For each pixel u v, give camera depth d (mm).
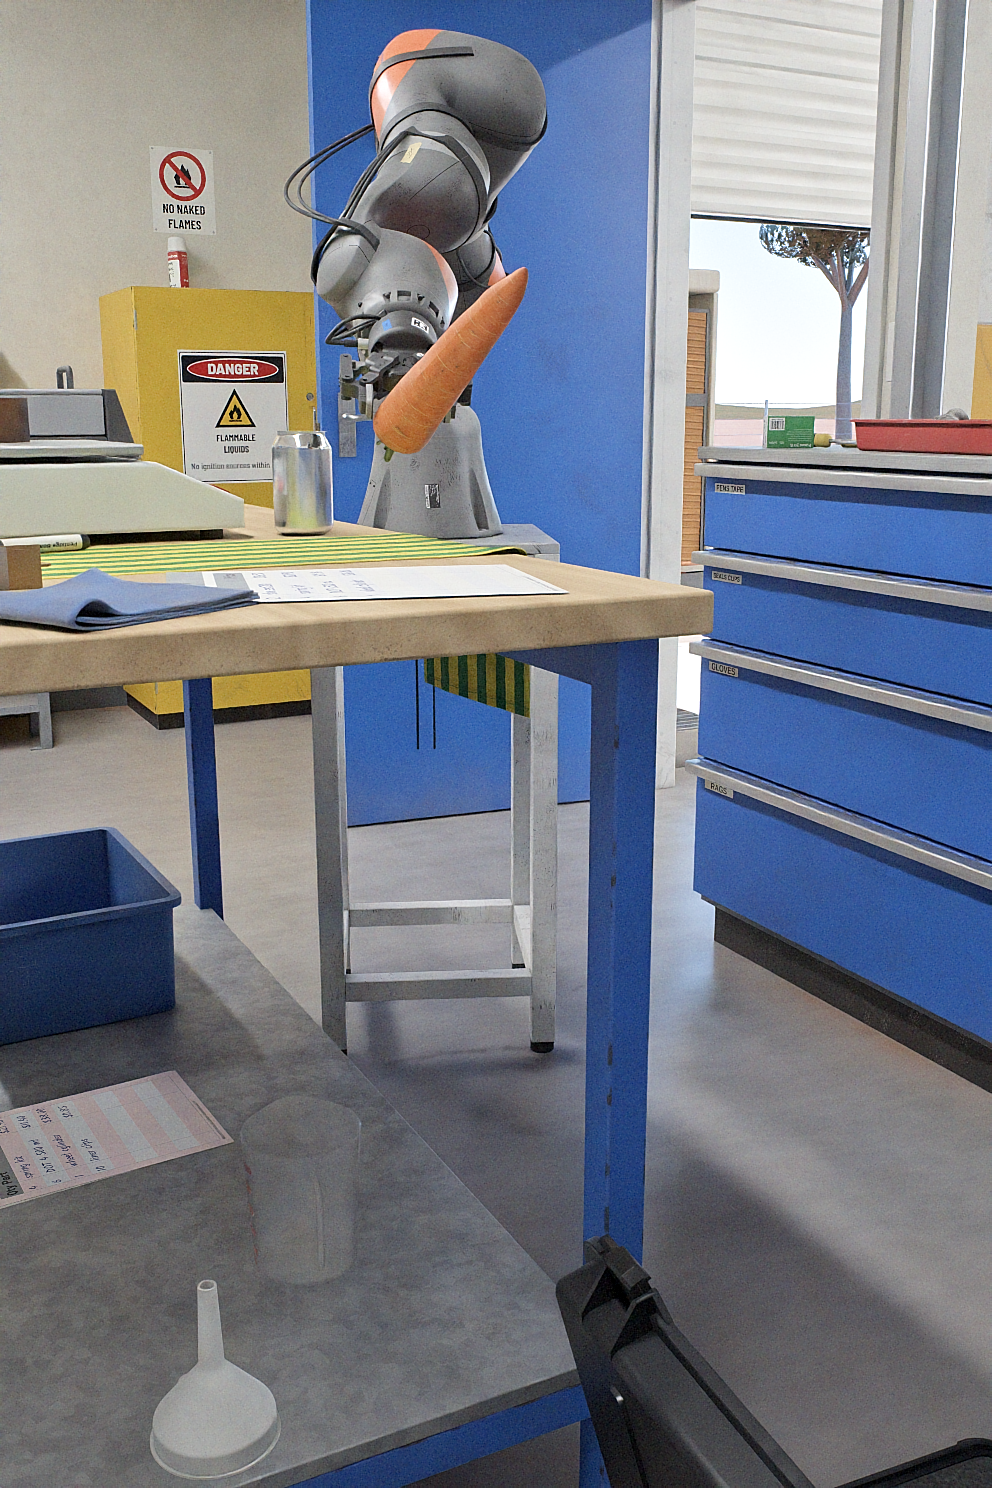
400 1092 2181
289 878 3184
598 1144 1193
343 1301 1315
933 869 2159
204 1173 1537
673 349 3656
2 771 4138
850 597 2261
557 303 3456
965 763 2075
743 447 2489
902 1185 1913
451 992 2275
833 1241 1784
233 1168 1548
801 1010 2476
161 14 4637
